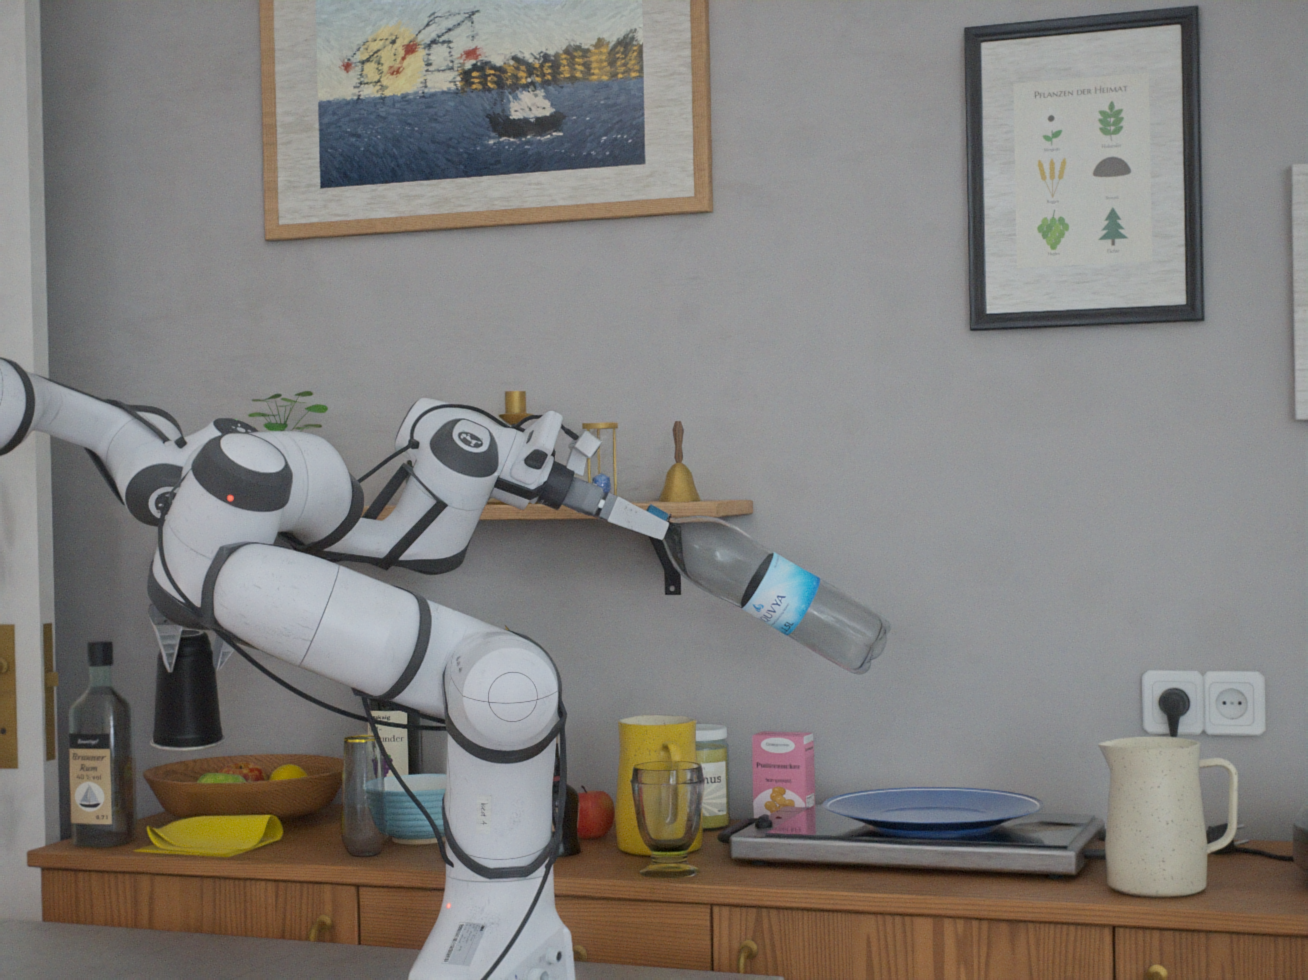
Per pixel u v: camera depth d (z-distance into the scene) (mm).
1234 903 2269
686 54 2898
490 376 3025
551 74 2968
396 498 3081
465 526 2477
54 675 3042
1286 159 2642
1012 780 2776
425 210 3040
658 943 2465
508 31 2989
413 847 2718
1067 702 2749
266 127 3121
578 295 2976
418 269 3061
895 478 2823
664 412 2934
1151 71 2682
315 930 2586
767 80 2874
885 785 2836
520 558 3014
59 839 3063
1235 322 2667
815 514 2862
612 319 2959
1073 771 2748
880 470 2830
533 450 2506
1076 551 2741
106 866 2711
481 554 3035
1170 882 2296
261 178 3148
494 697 2022
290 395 3138
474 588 3040
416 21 3039
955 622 2798
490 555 3031
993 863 2427
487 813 2093
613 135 2937
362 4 3068
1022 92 2739
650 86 2917
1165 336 2697
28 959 2417
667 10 2906
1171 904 2271
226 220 3170
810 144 2854
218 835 2762
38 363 3030
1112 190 2702
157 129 3209
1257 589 2664
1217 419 2677
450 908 2112
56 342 3280
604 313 2963
